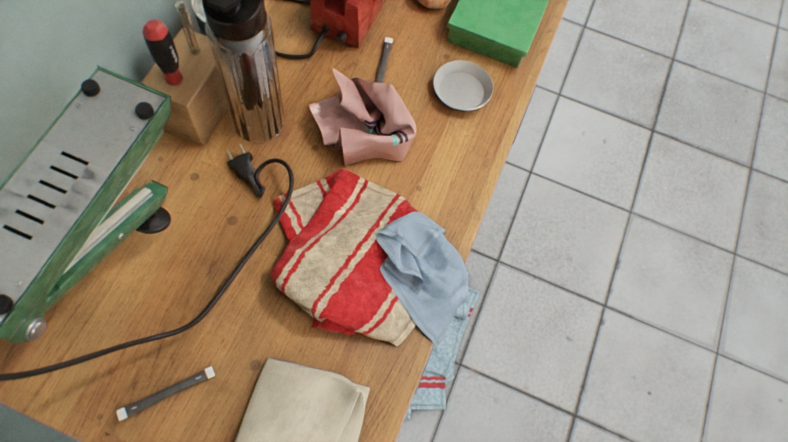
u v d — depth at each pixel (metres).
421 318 0.747
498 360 1.496
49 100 0.667
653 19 2.007
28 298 0.496
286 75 0.892
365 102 0.866
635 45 1.954
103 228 0.633
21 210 0.519
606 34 1.965
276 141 0.844
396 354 0.734
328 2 0.875
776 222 1.721
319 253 0.735
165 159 0.819
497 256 1.612
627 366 1.515
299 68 0.899
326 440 0.676
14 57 0.597
